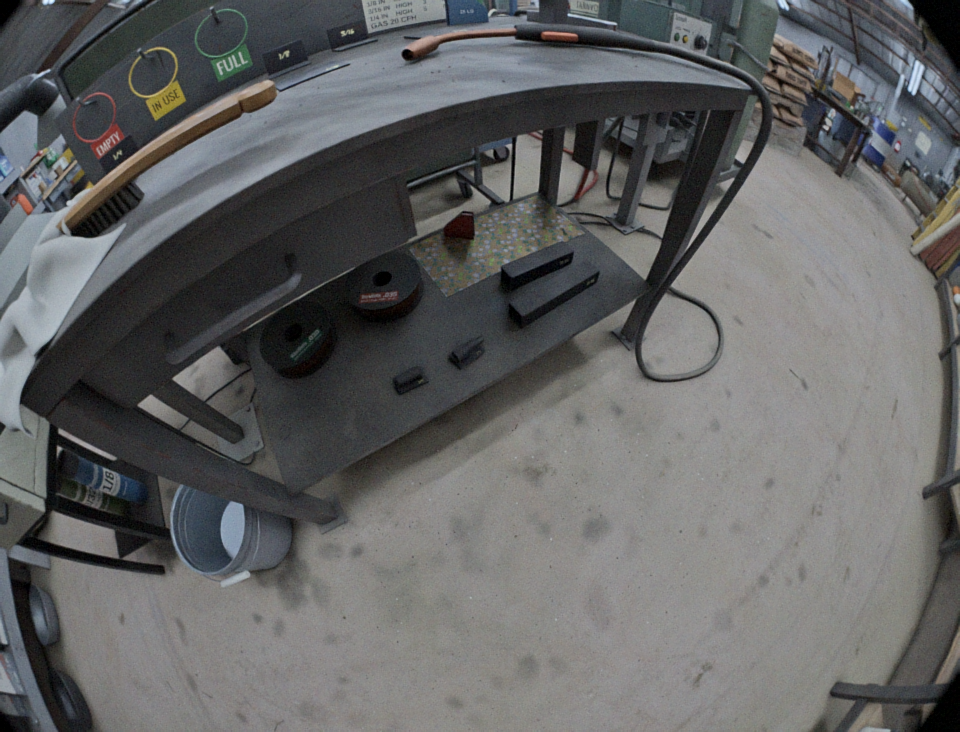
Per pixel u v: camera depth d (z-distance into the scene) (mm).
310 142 198
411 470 947
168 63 308
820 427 863
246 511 671
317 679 660
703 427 931
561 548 817
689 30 451
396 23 492
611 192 1502
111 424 261
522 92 223
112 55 283
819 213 1506
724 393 975
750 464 853
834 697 319
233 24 327
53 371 169
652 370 1037
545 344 800
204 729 503
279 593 783
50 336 140
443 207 1491
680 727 498
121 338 212
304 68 385
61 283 162
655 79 260
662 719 528
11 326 112
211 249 220
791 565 670
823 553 653
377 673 676
